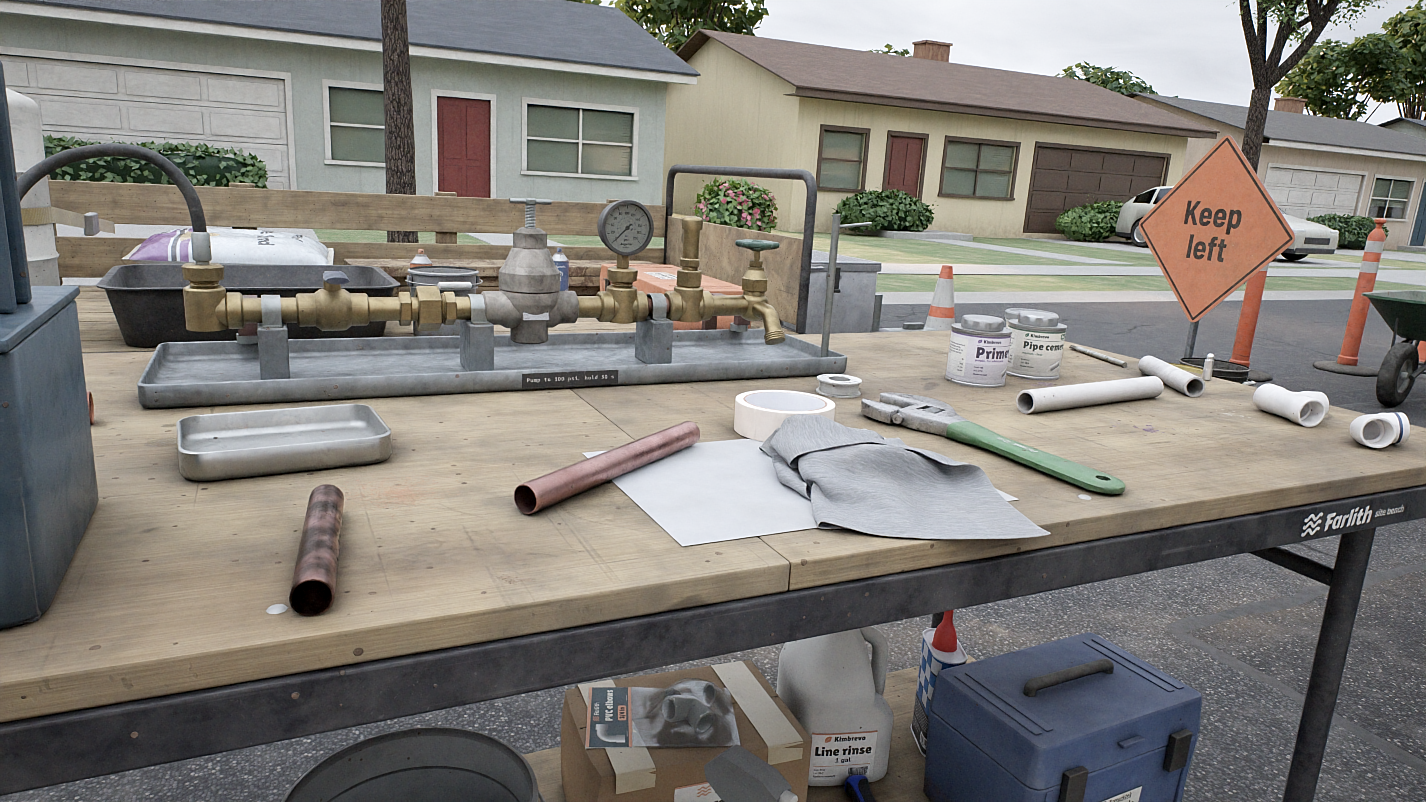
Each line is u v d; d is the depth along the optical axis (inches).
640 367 40.56
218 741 17.72
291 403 34.63
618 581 21.30
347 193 129.96
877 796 49.72
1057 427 37.74
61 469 19.90
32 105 82.27
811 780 49.89
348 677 18.53
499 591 20.46
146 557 21.11
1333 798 68.63
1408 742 76.49
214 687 17.66
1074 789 43.21
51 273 85.68
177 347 39.68
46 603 18.18
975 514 26.88
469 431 32.39
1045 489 29.74
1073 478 30.04
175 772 64.06
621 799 41.61
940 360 50.89
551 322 41.80
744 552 23.36
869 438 29.74
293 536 22.73
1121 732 44.94
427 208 135.12
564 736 47.41
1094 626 93.87
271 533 22.83
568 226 144.96
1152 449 35.26
